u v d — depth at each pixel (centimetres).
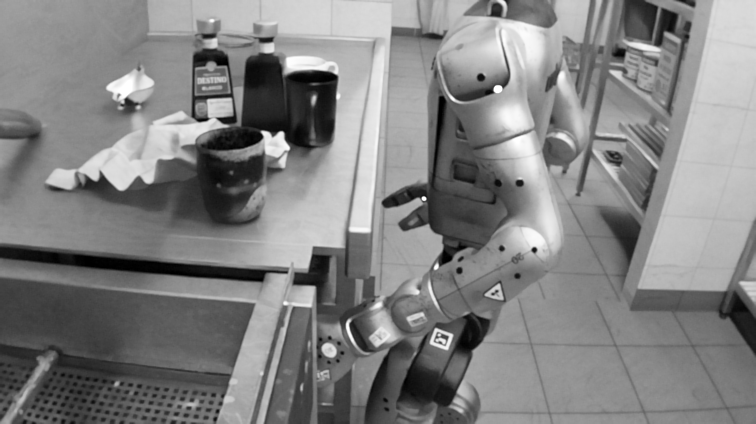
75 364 61.3
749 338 182.4
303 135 87.7
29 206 68.4
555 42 62.2
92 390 58.7
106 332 60.8
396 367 75.2
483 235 71.3
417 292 61.0
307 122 82.7
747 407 152.8
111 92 97.1
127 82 105.6
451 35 59.7
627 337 183.9
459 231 72.6
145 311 58.9
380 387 77.6
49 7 102.9
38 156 82.3
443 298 58.9
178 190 74.2
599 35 255.9
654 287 192.3
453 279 58.5
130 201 70.9
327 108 86.6
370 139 86.3
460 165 65.9
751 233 177.7
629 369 169.9
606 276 216.5
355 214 65.6
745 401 155.2
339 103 108.9
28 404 49.8
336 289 113.8
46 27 103.0
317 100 85.0
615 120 391.9
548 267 55.1
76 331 61.0
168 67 128.9
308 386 57.7
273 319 52.4
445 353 74.2
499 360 173.4
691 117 162.0
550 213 54.4
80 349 62.2
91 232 63.8
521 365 171.6
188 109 102.8
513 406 156.4
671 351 177.3
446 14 590.4
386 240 233.6
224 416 41.8
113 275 59.7
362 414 152.4
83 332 61.0
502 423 150.8
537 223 54.5
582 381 165.4
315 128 83.2
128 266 122.1
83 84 116.3
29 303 59.5
